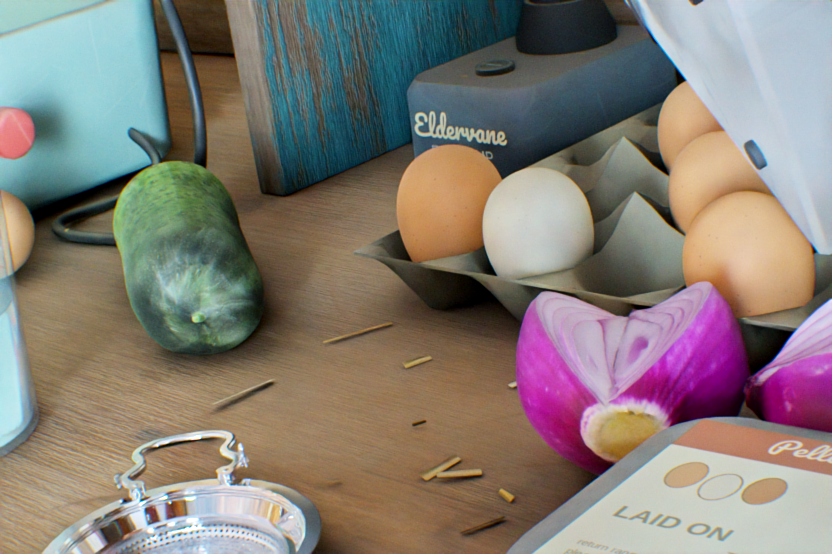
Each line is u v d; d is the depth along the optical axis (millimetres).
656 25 362
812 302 579
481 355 652
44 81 891
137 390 670
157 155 935
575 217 647
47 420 656
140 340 721
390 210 835
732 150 645
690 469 389
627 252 657
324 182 896
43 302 786
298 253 795
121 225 750
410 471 570
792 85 291
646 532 366
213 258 671
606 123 850
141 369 690
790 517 362
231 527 545
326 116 893
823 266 611
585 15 865
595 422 492
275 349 689
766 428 403
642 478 389
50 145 901
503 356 647
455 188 679
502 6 977
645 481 387
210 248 673
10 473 615
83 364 705
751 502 371
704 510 371
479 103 826
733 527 362
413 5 926
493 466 564
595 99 842
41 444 635
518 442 578
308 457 591
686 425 412
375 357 665
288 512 532
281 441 607
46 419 657
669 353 497
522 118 816
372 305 718
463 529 527
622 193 729
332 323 706
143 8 930
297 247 804
